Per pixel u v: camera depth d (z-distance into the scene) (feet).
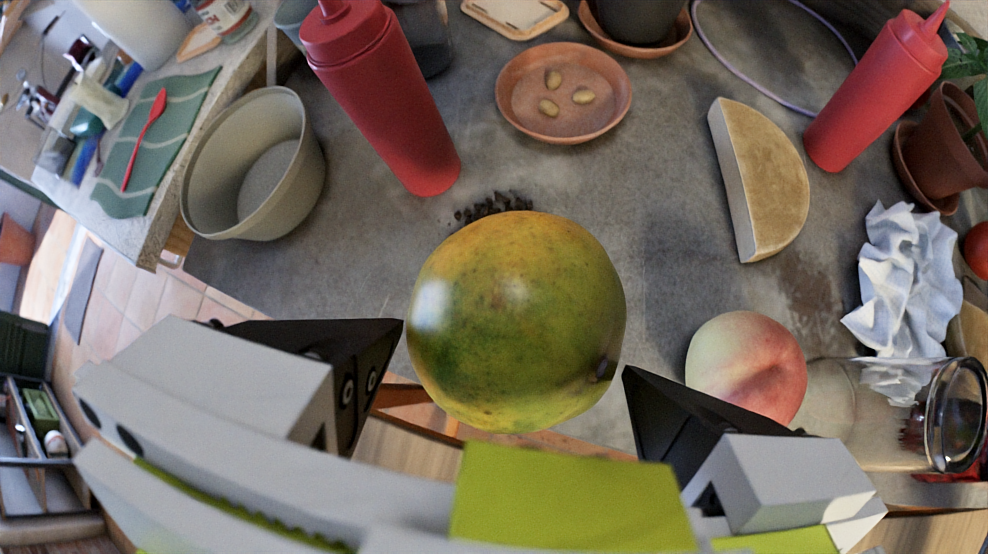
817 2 1.038
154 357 0.174
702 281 0.895
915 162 0.805
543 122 1.035
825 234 0.879
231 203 1.088
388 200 1.046
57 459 3.041
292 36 1.003
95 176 1.184
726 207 0.931
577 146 1.019
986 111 0.390
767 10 1.096
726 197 0.938
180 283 4.450
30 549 1.679
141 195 1.057
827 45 1.033
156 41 1.185
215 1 0.979
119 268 4.786
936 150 0.681
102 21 0.862
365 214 1.045
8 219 4.725
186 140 1.091
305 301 1.005
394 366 0.933
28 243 5.671
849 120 0.717
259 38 1.185
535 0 1.177
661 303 0.895
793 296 0.855
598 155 1.006
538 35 1.141
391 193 1.051
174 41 1.279
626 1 0.880
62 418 4.003
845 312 0.822
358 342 0.303
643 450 0.357
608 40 1.023
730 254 0.902
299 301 1.007
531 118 1.043
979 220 0.788
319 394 0.206
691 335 0.869
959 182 0.648
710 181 0.953
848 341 0.803
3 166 2.707
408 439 1.000
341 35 0.491
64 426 3.925
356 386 0.288
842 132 0.763
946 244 0.713
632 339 0.884
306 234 1.056
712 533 0.194
